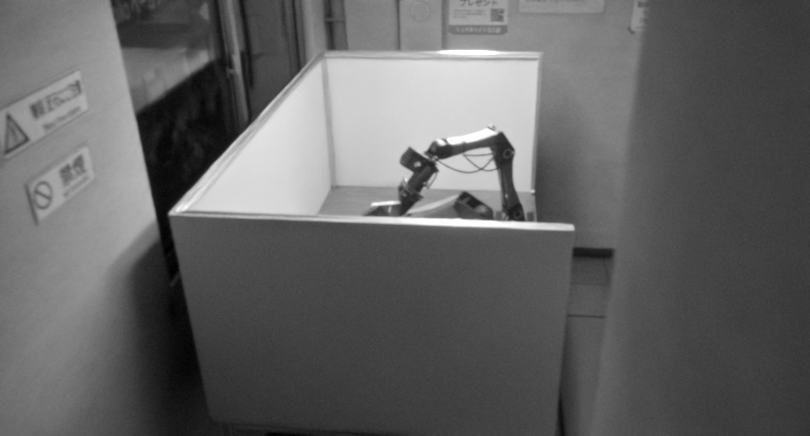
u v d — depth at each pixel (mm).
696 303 570
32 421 1366
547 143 3810
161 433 1908
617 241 948
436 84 2993
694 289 578
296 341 1777
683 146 629
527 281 1609
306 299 1712
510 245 1572
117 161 1636
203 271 1713
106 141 1587
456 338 1709
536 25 3531
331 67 3017
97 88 1544
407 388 1802
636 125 847
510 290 1626
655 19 763
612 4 3439
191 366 2084
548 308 1636
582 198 3933
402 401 1824
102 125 1569
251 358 1822
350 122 3123
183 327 2020
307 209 2863
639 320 788
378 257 1630
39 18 1342
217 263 1696
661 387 676
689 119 612
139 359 1774
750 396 445
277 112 2428
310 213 2912
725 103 516
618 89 3626
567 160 3841
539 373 1726
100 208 1573
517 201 2637
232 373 1854
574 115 3720
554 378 1727
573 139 3781
